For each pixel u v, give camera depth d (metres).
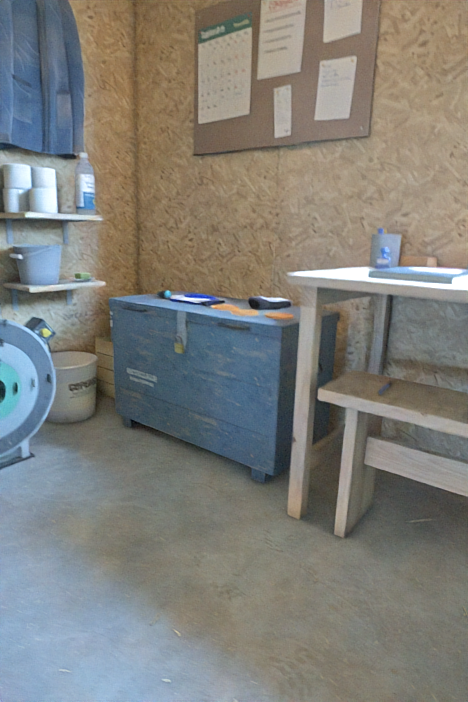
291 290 2.014
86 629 0.997
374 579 1.170
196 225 2.289
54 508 1.436
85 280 2.126
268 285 2.085
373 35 1.600
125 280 2.566
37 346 1.676
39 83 1.878
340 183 1.790
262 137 1.951
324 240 1.875
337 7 1.657
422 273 1.125
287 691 0.870
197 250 2.314
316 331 1.282
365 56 1.630
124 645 0.961
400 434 1.818
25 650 0.939
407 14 1.534
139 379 1.933
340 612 1.063
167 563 1.211
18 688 0.858
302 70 1.787
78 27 2.089
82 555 1.230
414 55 1.545
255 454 1.604
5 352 1.579
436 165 1.566
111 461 1.745
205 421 1.726
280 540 1.316
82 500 1.485
